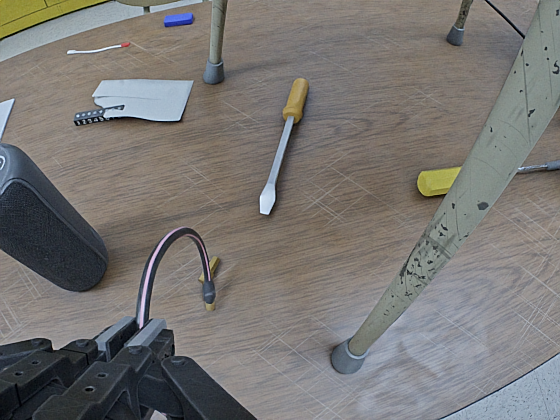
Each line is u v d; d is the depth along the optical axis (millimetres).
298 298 351
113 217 392
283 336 332
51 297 344
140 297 160
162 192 408
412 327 335
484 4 656
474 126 465
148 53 536
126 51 542
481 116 475
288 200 404
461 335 328
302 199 405
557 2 71
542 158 441
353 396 304
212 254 372
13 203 210
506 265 364
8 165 209
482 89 505
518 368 307
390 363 318
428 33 574
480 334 328
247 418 84
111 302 345
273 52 531
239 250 375
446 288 353
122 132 453
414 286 186
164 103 475
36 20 1859
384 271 364
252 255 372
